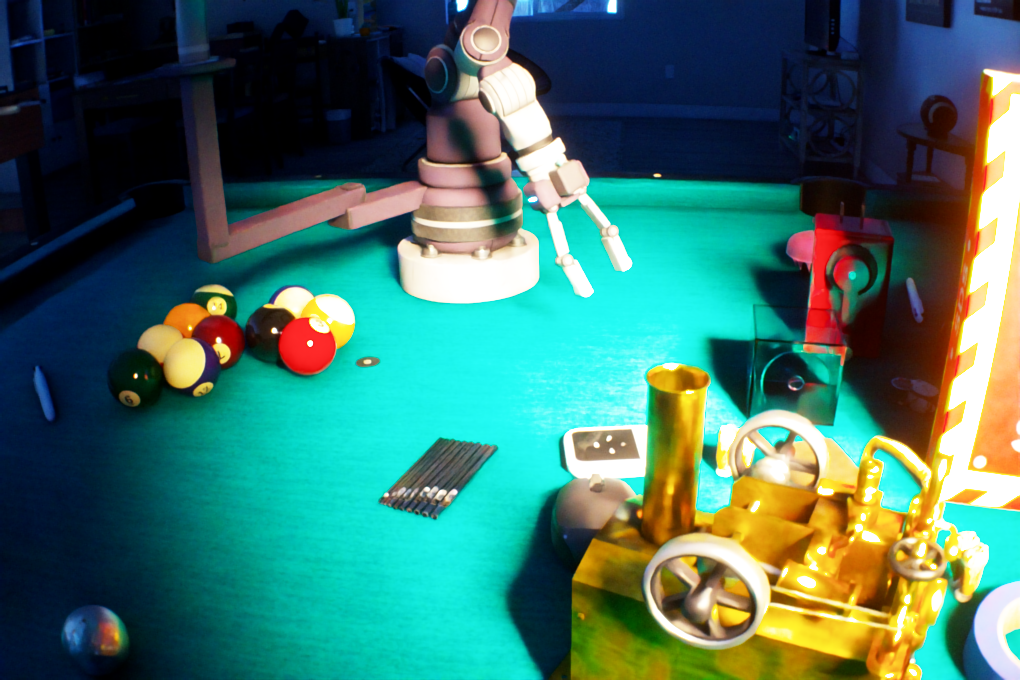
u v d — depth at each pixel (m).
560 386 0.767
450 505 0.591
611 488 0.549
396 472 0.638
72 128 5.974
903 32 4.042
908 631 0.309
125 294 1.029
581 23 6.713
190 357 0.725
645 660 0.369
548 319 0.912
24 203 3.470
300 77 7.159
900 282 1.005
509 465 0.646
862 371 0.777
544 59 6.874
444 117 0.920
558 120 6.817
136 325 0.927
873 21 4.598
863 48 4.876
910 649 0.318
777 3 6.429
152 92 4.456
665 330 0.878
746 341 0.848
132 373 0.704
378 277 1.052
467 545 0.554
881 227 0.782
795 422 0.389
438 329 0.894
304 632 0.472
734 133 6.254
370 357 0.831
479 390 0.763
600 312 0.928
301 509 0.592
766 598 0.303
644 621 0.360
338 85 6.154
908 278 0.988
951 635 0.442
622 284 1.008
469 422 0.709
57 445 0.669
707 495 0.600
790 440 0.394
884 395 0.730
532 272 0.997
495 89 0.731
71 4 5.720
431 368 0.807
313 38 5.961
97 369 0.816
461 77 0.898
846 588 0.307
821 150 4.983
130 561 0.526
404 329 0.896
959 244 1.159
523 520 0.579
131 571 0.516
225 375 0.799
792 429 0.389
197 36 0.656
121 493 0.604
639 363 0.807
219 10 6.965
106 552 0.534
